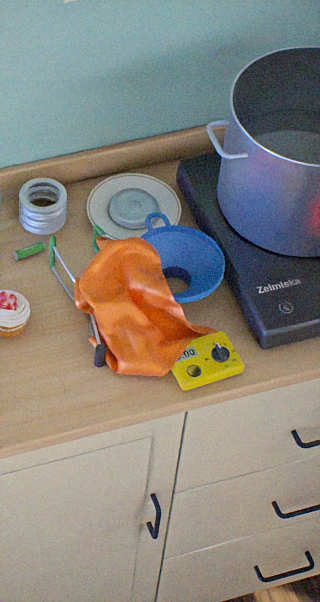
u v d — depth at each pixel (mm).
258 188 1898
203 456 2030
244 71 1941
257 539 2314
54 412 1868
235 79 1924
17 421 1858
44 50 1939
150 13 1945
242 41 2045
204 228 2043
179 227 1999
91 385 1897
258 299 1921
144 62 2017
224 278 2023
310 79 2015
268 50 2077
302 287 1935
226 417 1960
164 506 2118
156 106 2098
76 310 1984
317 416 2039
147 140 2135
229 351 1909
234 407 1945
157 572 2297
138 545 2196
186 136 2145
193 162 2097
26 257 2050
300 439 2039
